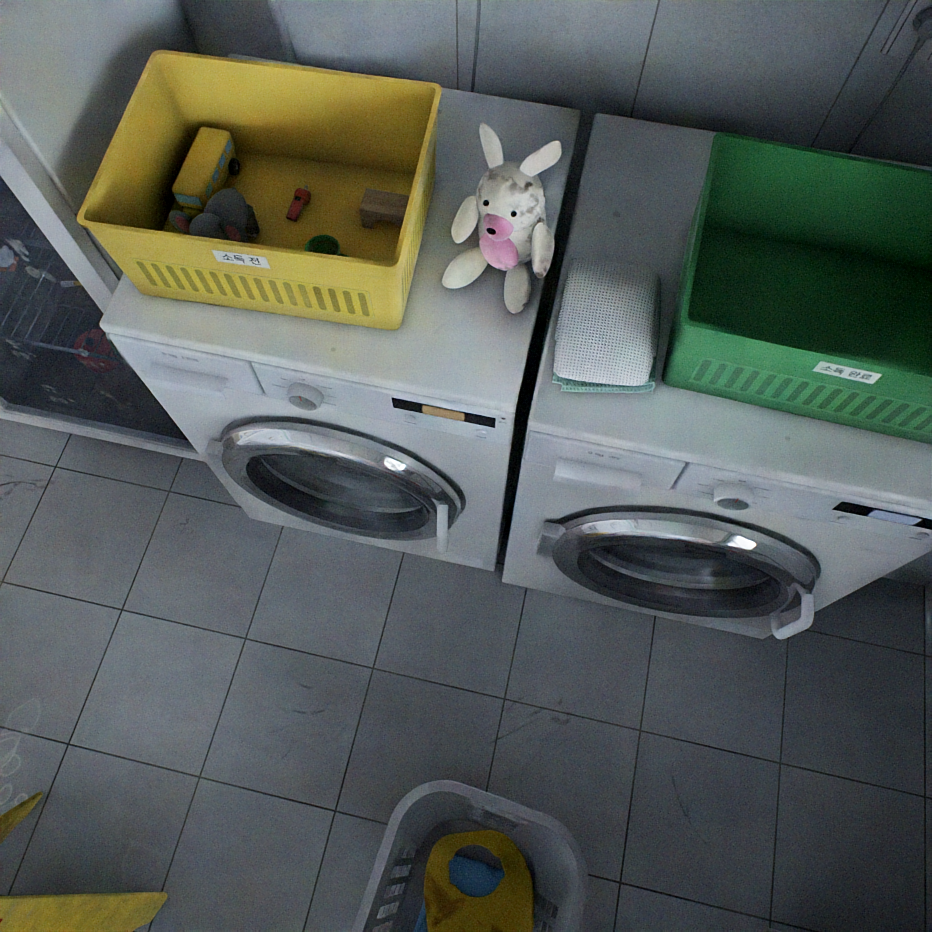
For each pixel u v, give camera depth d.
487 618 1.784
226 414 1.294
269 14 1.290
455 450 1.218
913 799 1.632
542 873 1.534
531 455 1.114
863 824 1.614
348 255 1.133
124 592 1.812
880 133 1.237
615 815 1.623
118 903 1.438
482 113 1.245
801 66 1.165
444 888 1.540
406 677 1.734
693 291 1.106
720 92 1.235
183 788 1.647
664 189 1.183
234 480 1.461
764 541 1.173
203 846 1.604
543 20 1.191
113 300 1.109
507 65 1.277
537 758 1.667
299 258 0.956
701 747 1.674
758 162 1.035
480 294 1.110
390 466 1.249
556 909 1.557
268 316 1.098
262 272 1.001
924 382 0.891
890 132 1.232
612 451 1.046
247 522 1.877
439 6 1.208
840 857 1.591
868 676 1.730
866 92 1.180
